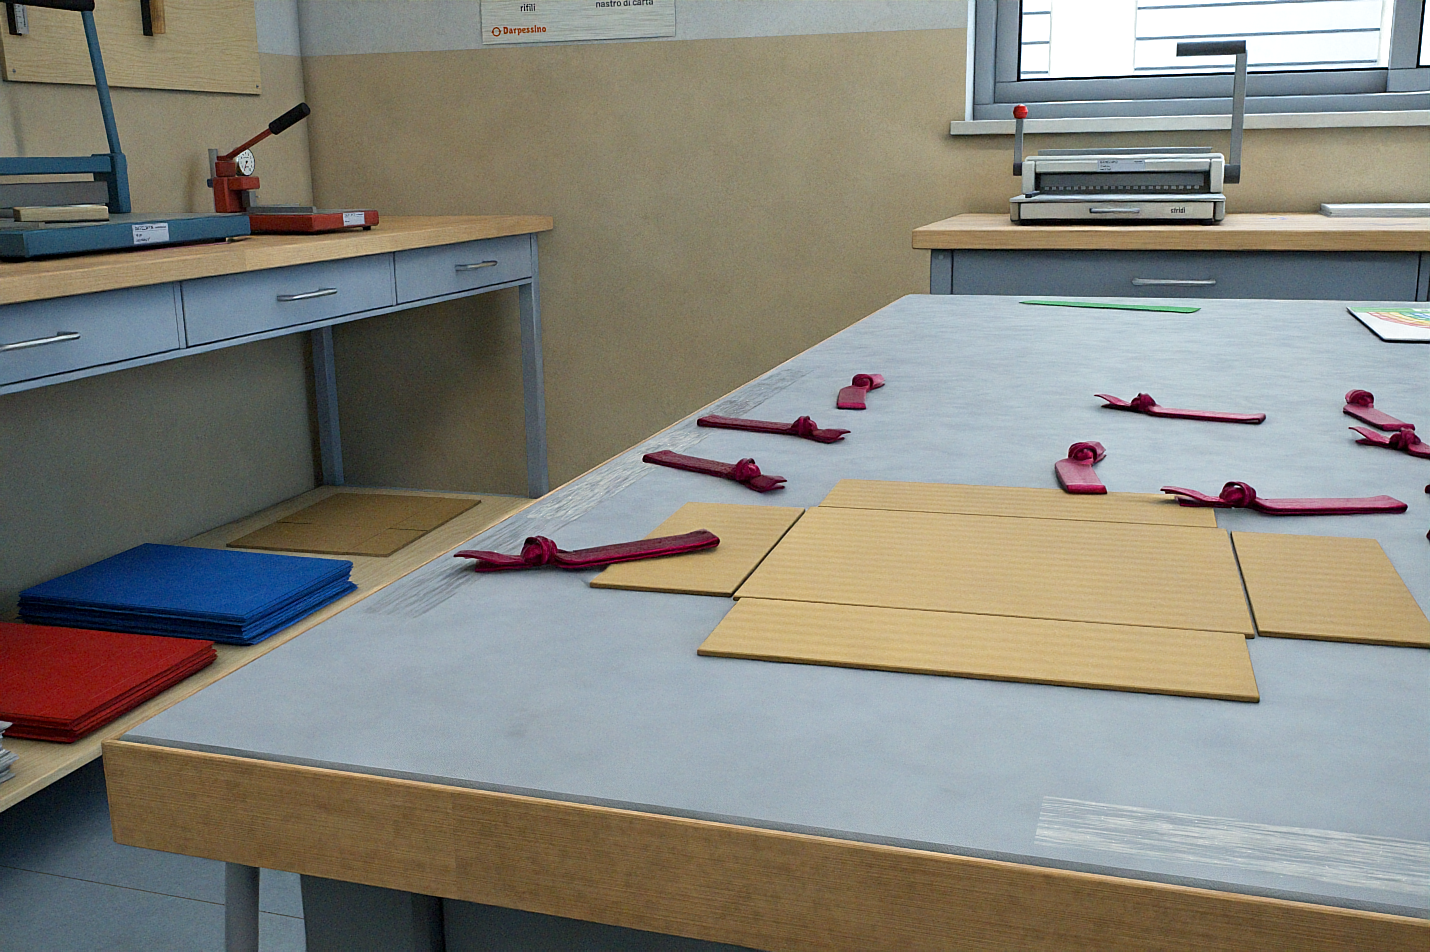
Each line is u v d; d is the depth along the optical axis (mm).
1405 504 548
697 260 3361
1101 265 2474
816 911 301
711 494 596
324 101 3575
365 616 445
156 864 2120
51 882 2072
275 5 3455
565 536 535
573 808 315
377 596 465
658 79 3291
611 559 491
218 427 3334
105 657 2321
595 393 3523
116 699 2162
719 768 331
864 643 407
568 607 451
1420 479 601
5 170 2349
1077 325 1138
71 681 2217
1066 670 384
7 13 2651
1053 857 287
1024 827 300
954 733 349
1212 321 1149
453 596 464
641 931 364
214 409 3317
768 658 400
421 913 377
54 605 2575
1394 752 333
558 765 334
